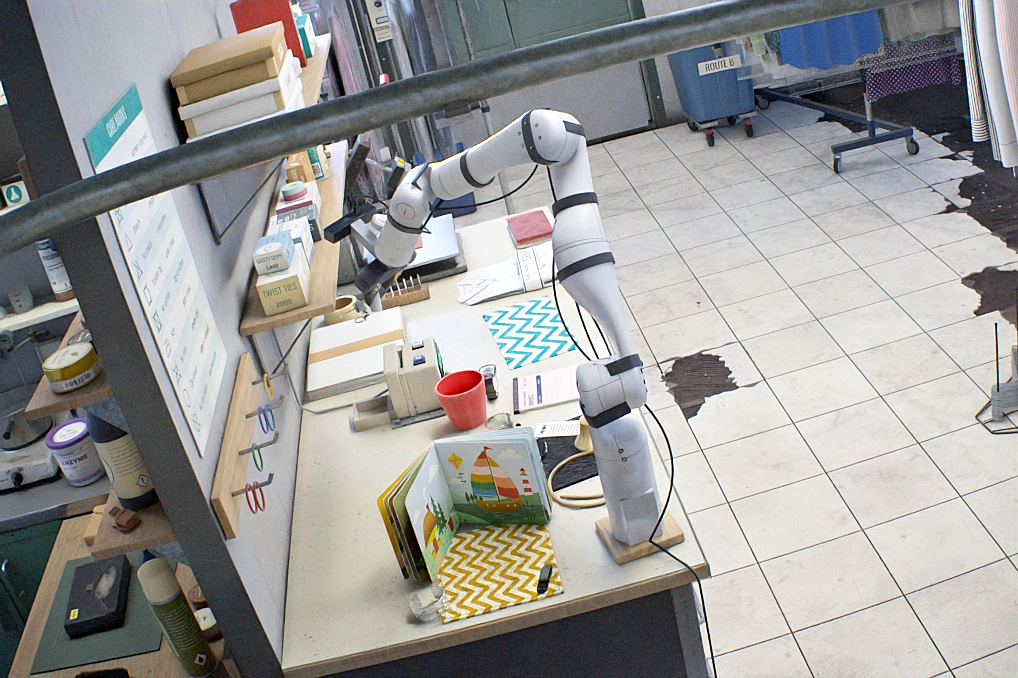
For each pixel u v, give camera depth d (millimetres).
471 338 2880
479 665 1933
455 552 2079
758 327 4502
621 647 1954
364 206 2320
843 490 3433
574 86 6936
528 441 2031
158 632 2108
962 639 2721
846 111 6179
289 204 2769
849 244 4980
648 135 7016
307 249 2524
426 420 2557
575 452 2290
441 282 3251
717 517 3480
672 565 1905
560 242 1880
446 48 965
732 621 3040
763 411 3951
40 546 2629
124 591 2234
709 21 909
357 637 1921
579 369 1859
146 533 1792
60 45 1538
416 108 911
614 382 1833
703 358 4398
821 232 5161
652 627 1944
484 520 2138
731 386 4166
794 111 6825
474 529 2139
